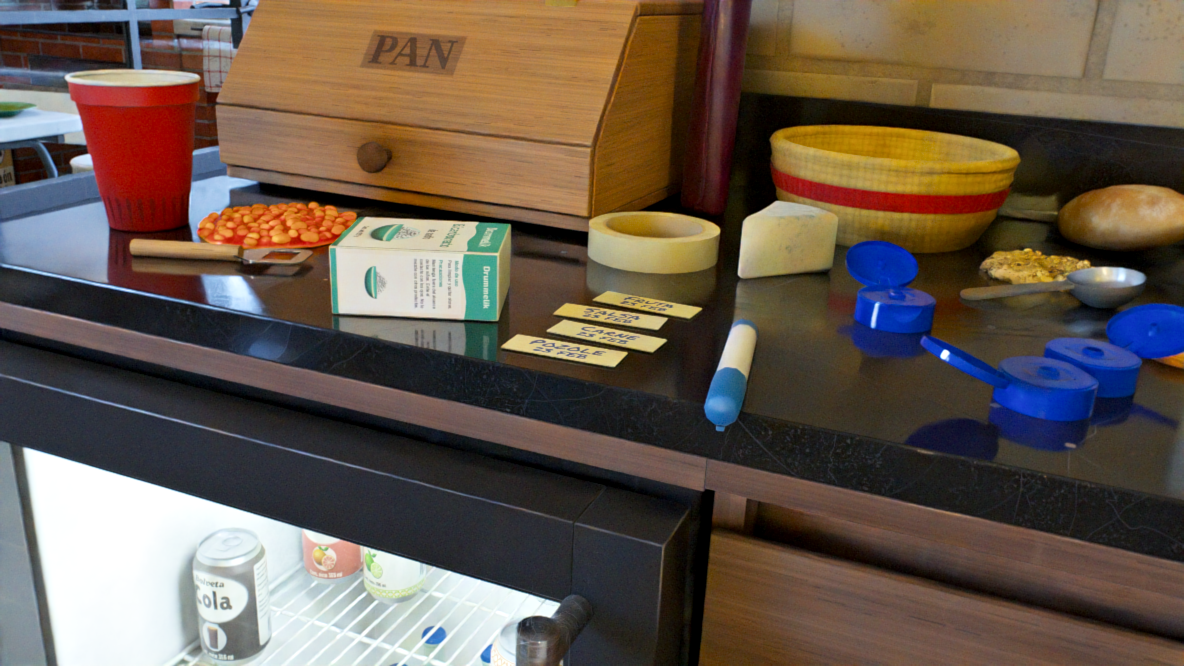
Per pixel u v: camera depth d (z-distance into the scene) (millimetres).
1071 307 714
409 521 565
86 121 768
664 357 584
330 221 811
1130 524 453
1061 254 862
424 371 586
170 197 801
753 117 1065
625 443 546
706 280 740
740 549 537
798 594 531
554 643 479
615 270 755
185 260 731
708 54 893
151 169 782
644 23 856
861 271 702
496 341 598
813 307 688
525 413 566
